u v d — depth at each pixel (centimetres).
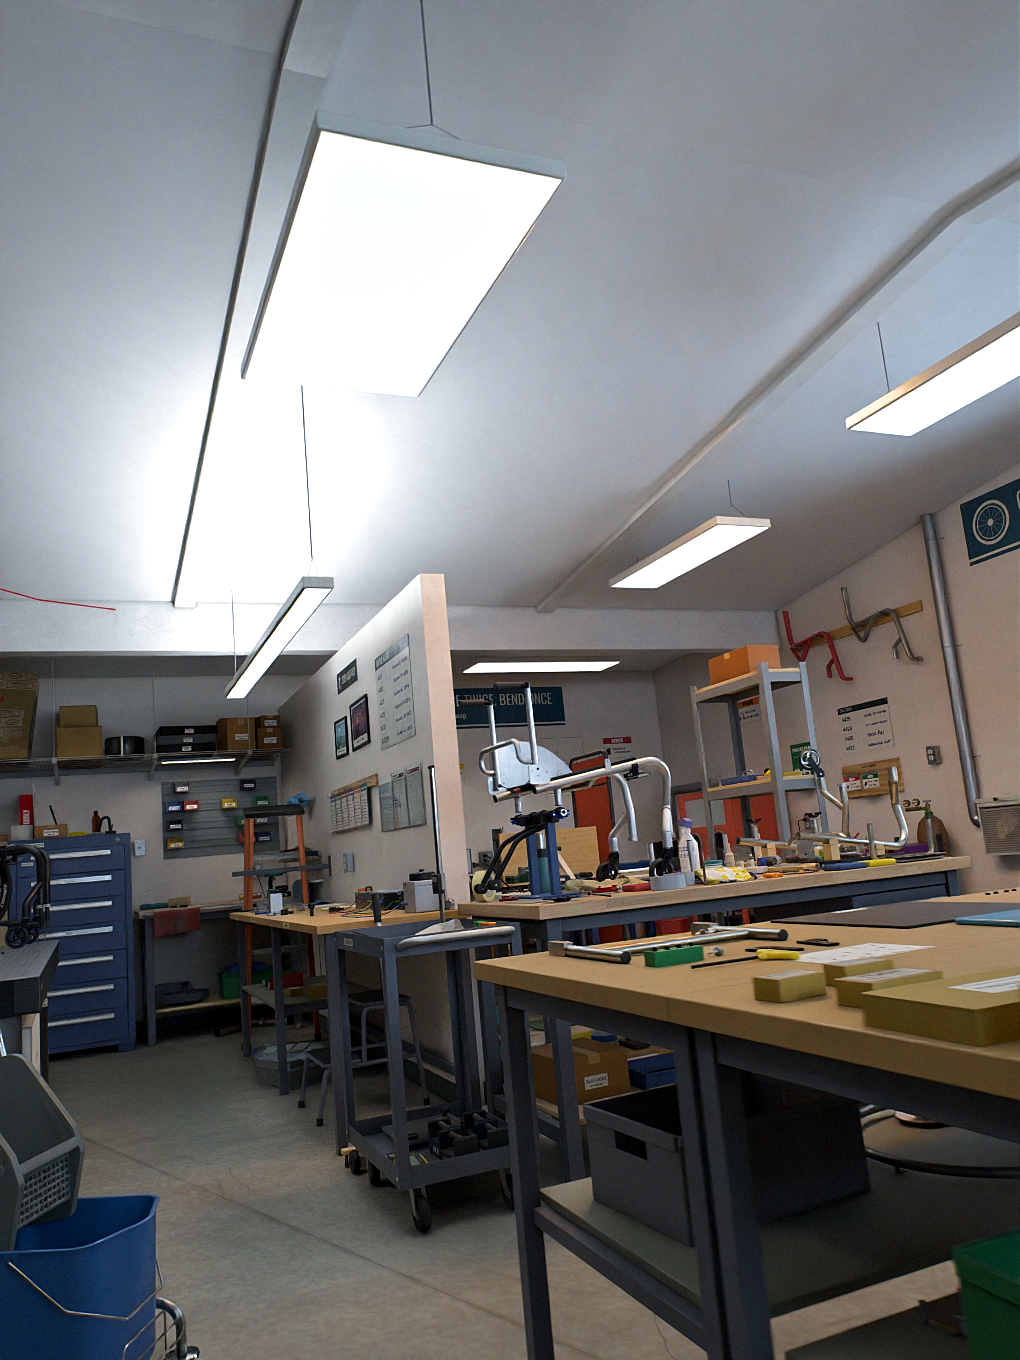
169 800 772.5
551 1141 372.6
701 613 763.2
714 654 871.5
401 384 346.7
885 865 369.8
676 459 524.3
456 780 458.2
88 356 379.4
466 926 361.9
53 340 368.0
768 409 479.6
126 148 291.9
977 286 414.1
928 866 375.9
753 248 372.1
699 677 893.3
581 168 323.1
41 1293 186.4
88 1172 387.5
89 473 459.0
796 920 221.2
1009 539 592.5
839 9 261.7
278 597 628.8
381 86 283.6
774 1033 114.1
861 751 708.6
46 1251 188.6
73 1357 186.3
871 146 324.3
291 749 767.3
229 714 802.4
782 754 789.3
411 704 484.2
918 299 417.2
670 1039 141.1
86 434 428.7
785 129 313.1
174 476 471.7
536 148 312.7
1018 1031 91.2
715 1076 130.3
